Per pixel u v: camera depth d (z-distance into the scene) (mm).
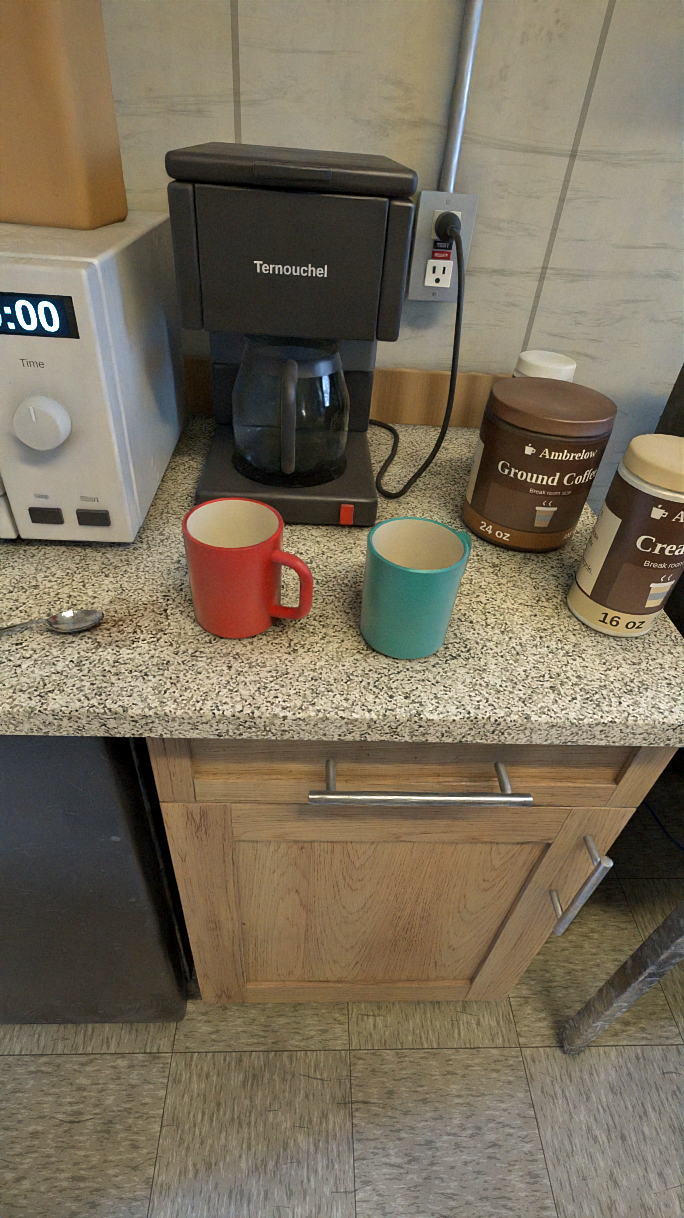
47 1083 974
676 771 1543
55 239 516
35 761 547
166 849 818
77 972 861
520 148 718
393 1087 999
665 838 1395
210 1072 999
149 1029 1040
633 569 506
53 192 543
